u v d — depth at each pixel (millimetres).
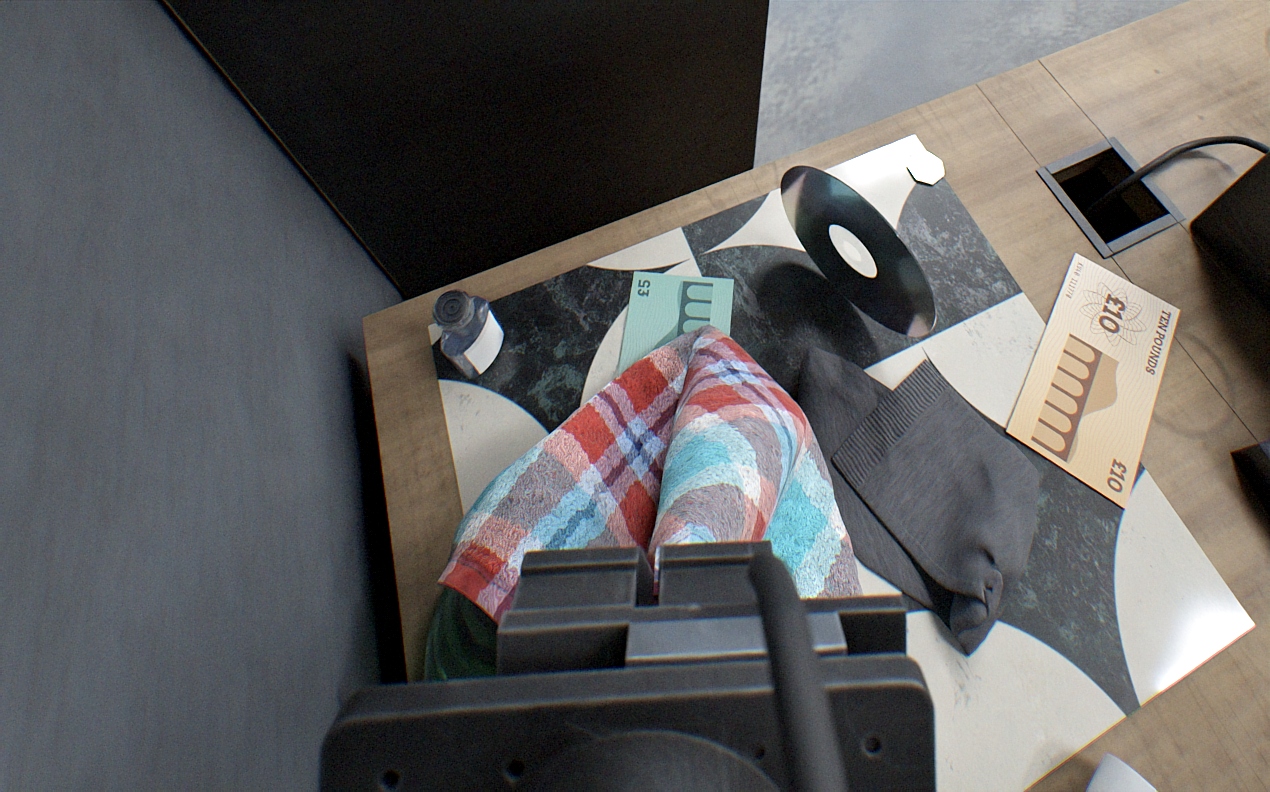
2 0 263
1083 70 614
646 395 430
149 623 238
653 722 128
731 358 410
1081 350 470
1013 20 1876
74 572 215
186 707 243
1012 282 498
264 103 451
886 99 1713
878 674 132
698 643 139
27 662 193
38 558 205
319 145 495
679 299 483
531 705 127
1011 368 463
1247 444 441
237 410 328
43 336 231
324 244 514
